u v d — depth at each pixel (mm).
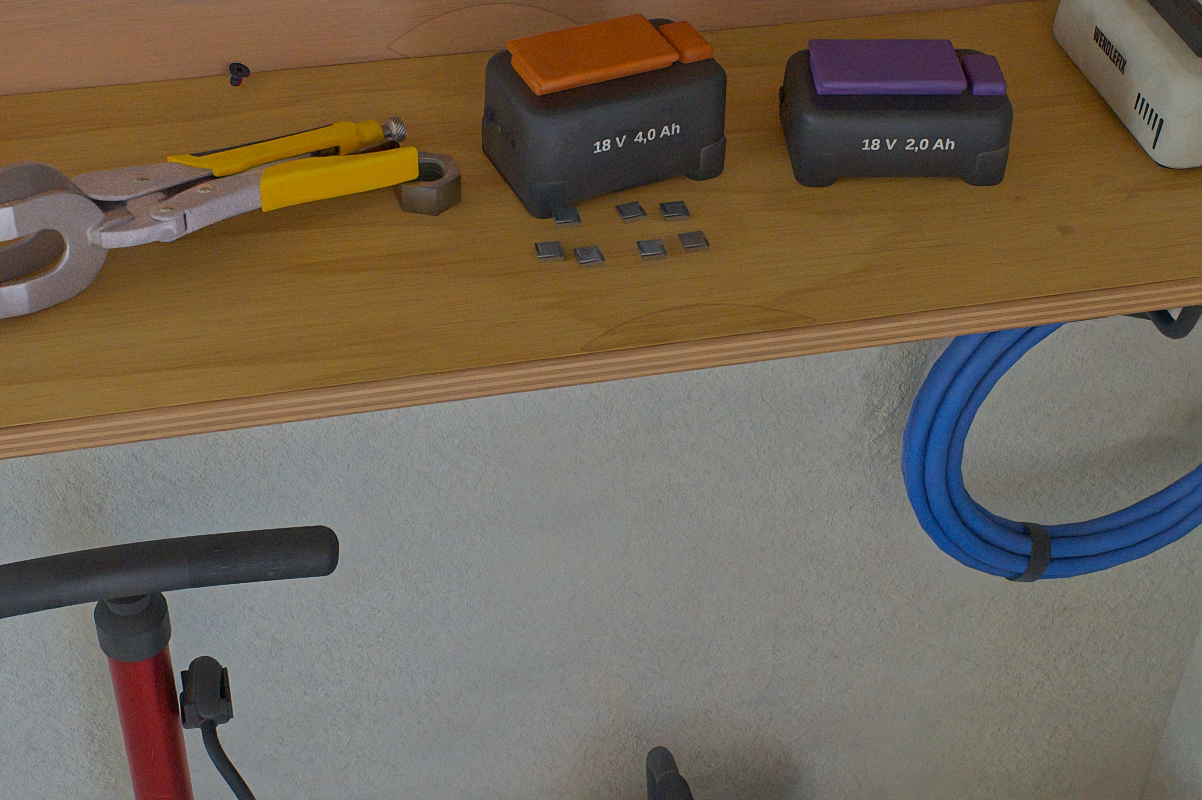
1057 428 1400
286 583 1313
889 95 955
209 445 1216
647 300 889
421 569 1336
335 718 1417
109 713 1355
